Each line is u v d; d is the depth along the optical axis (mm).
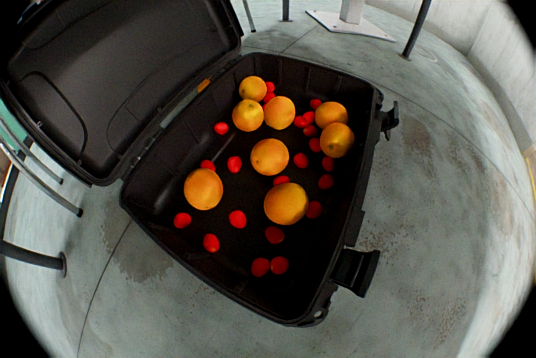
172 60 272
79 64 130
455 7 581
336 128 267
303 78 370
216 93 323
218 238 258
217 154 333
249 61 373
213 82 310
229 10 294
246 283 192
